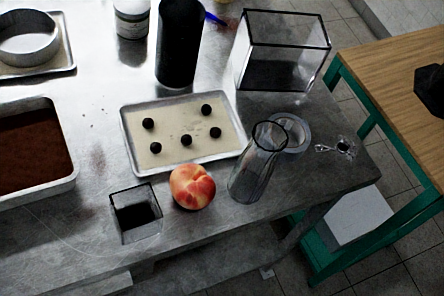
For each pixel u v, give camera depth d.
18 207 0.793
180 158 0.911
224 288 1.684
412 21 2.405
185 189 0.797
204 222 0.849
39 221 0.787
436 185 0.994
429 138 1.059
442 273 1.898
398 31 2.521
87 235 0.791
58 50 1.003
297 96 1.074
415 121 1.081
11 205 0.773
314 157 0.984
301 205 0.918
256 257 1.566
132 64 1.027
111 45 1.047
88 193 0.834
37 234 0.774
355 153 1.009
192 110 0.983
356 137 1.040
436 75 1.117
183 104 0.988
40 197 0.795
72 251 0.770
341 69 1.178
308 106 1.063
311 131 1.022
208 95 1.013
